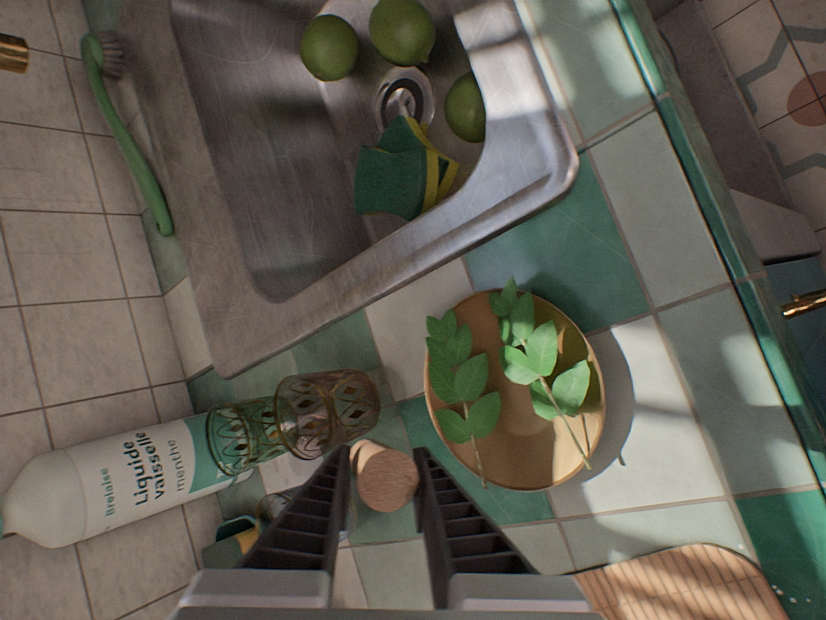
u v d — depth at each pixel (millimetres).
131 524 540
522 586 119
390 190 561
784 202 929
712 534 293
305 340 489
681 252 289
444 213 379
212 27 603
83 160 631
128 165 665
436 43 574
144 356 604
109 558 518
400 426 427
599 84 307
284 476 528
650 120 292
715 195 281
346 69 621
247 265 534
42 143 605
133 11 618
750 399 276
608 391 321
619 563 323
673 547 306
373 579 463
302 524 154
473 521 157
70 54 664
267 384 531
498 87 344
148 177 606
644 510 314
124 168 663
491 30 343
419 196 540
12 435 498
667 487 305
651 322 302
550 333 311
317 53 601
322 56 602
